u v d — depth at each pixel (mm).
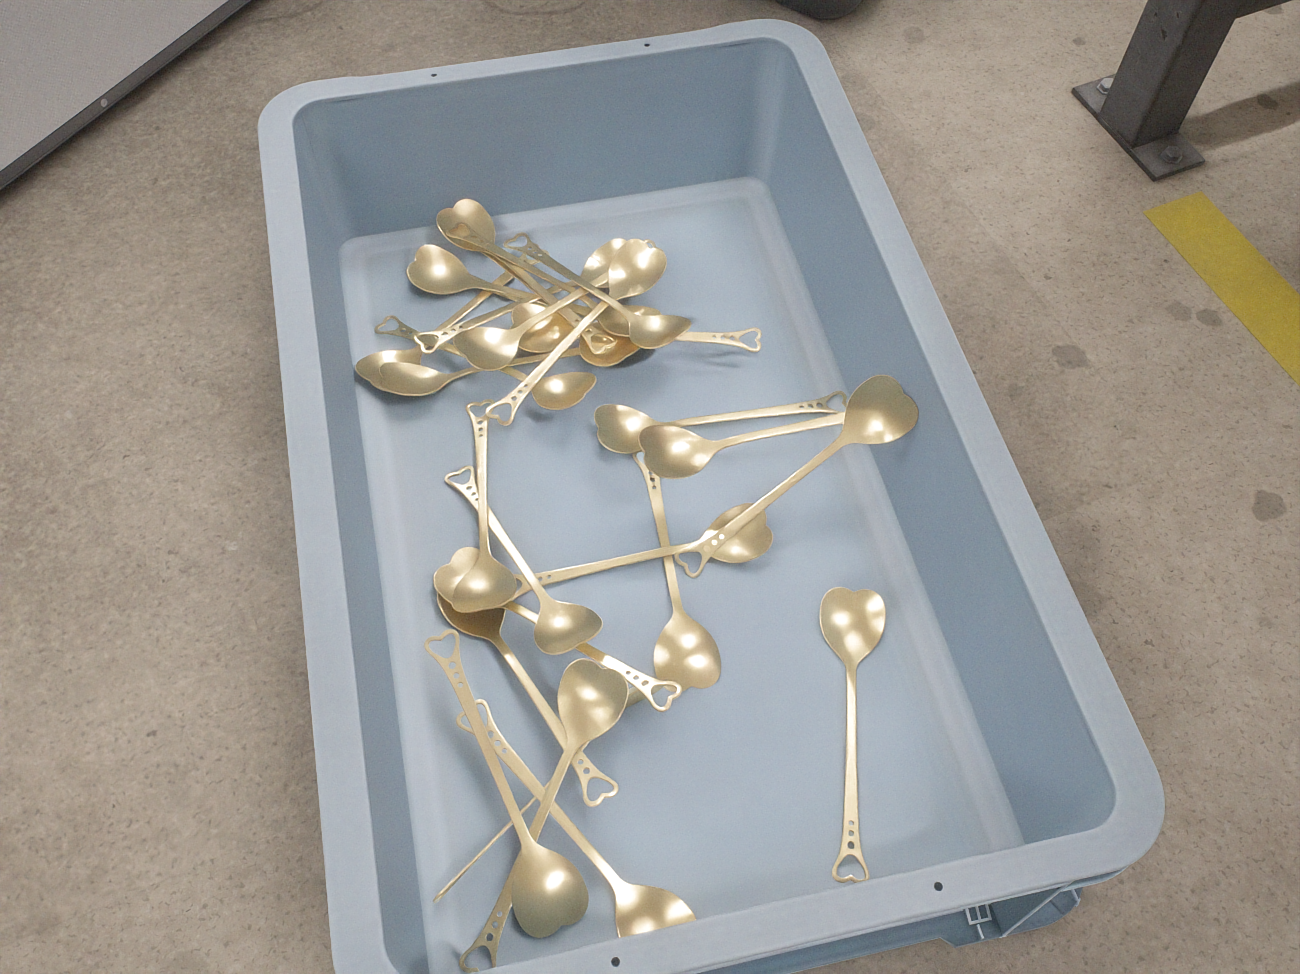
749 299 787
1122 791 503
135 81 864
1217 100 891
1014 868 487
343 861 485
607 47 744
